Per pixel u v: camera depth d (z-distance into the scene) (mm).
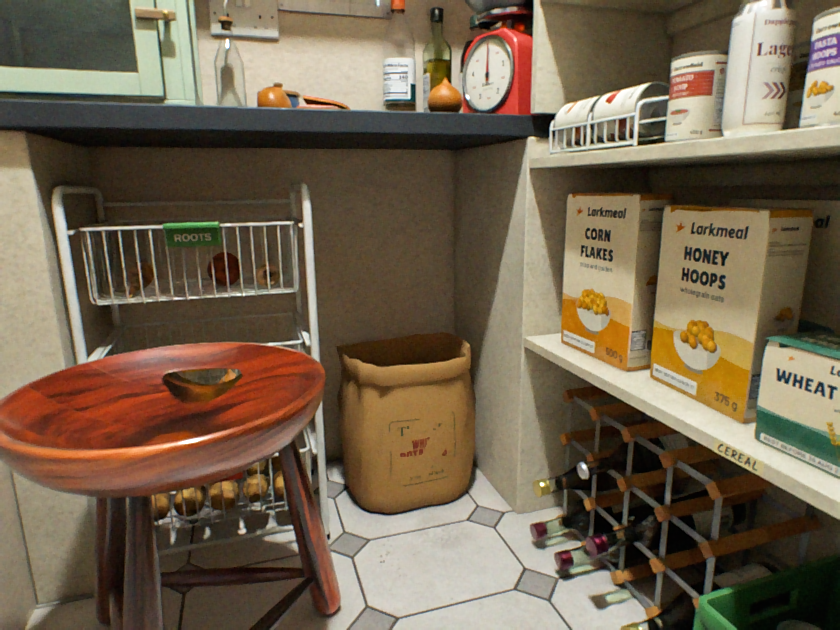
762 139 596
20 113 816
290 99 1210
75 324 940
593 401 1254
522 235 1124
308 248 1033
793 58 675
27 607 961
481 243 1322
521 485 1243
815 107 557
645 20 1068
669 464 866
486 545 1152
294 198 1283
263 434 638
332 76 1310
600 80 1066
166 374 911
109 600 917
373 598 1007
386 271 1453
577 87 1054
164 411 833
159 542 1175
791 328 708
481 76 1177
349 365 1205
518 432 1215
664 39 1089
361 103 1343
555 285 1158
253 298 1364
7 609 889
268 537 1187
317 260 1392
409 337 1423
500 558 1111
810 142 547
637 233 878
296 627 943
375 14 1303
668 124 750
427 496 1272
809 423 612
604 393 1155
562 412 1234
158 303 1300
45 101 822
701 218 769
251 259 1280
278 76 1275
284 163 1319
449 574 1067
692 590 857
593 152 880
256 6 1222
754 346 700
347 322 1451
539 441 1232
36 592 994
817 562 804
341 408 1343
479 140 1146
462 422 1270
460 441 1279
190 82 935
